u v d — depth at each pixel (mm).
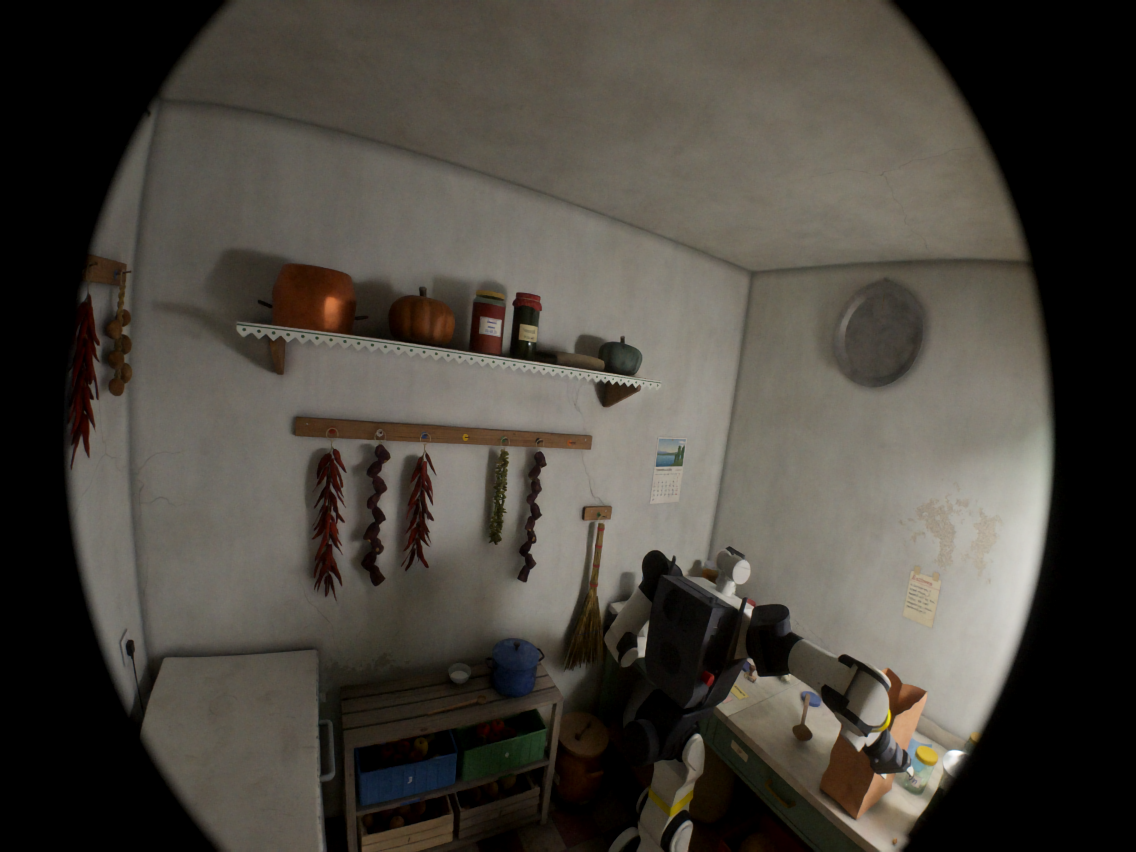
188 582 1435
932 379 1662
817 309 2149
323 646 1708
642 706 1316
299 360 1519
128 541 1274
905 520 1736
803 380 2211
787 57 802
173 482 1373
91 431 999
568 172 1591
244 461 1479
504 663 1870
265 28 875
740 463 2547
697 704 1249
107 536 1105
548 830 1982
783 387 2316
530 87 1086
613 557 2361
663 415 2369
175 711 1185
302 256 1469
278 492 1550
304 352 1523
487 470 1933
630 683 2589
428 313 1460
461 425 1844
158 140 1176
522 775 2132
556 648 2276
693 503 2590
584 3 772
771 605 1197
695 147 1254
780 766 1411
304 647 1672
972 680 1418
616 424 2229
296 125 1384
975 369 1510
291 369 1511
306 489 1596
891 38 649
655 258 2180
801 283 2233
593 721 2248
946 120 805
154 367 1296
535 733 1900
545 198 1859
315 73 1086
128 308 1206
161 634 1404
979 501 1479
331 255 1513
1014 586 1320
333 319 1317
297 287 1247
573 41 887
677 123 1145
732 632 1194
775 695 1782
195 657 1440
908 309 1748
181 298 1306
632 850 1723
